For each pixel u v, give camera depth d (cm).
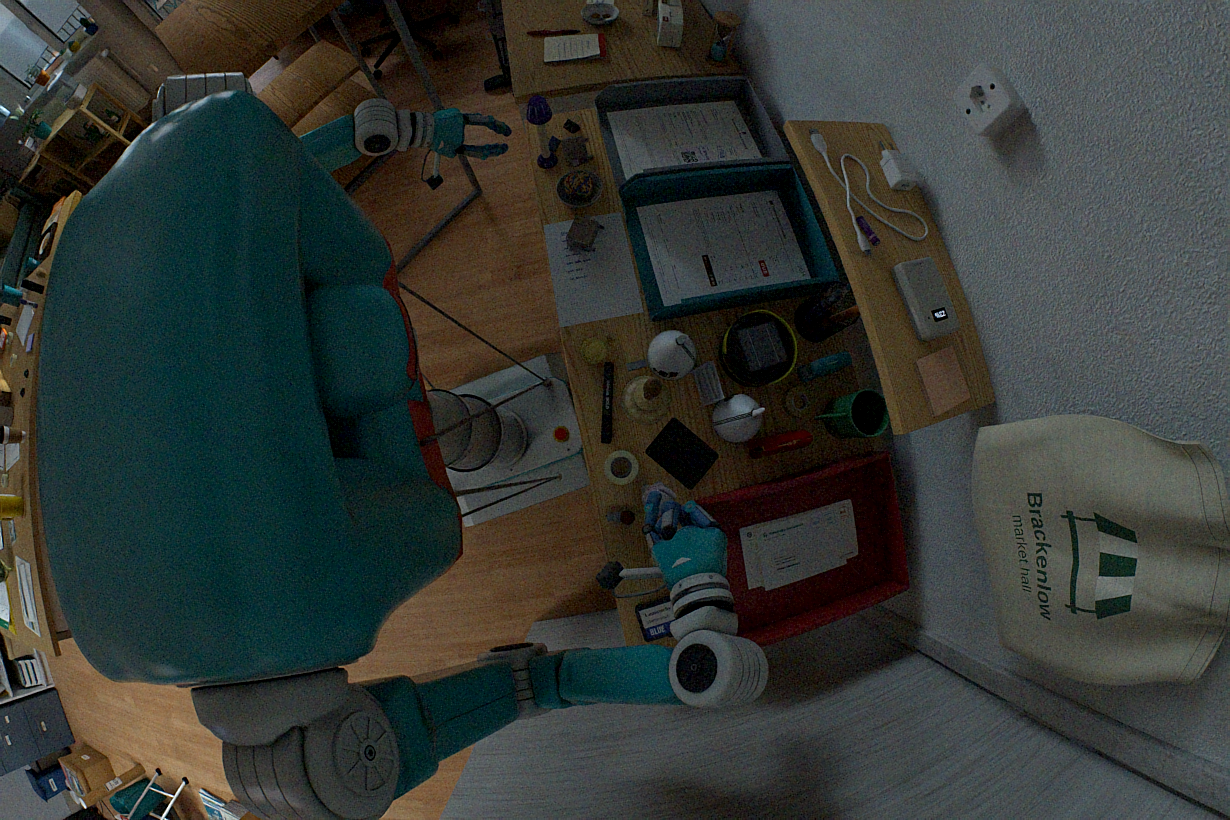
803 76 60.4
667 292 69.2
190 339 13.6
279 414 17.1
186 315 13.7
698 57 78.0
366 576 19.8
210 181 15.5
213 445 13.3
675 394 67.2
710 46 73.4
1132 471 18.6
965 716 37.4
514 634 126.2
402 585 24.0
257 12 54.2
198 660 11.2
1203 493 11.9
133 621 10.7
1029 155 27.0
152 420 12.3
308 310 25.4
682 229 71.3
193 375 13.4
